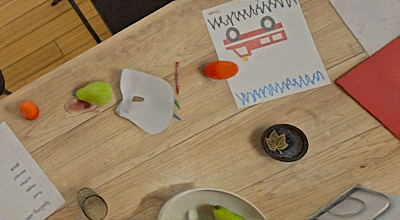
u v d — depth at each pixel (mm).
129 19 1289
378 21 973
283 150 949
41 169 961
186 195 931
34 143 964
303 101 969
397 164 964
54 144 964
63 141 965
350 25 973
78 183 961
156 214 958
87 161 963
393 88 963
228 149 964
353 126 967
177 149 964
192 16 977
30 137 965
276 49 972
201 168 963
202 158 963
